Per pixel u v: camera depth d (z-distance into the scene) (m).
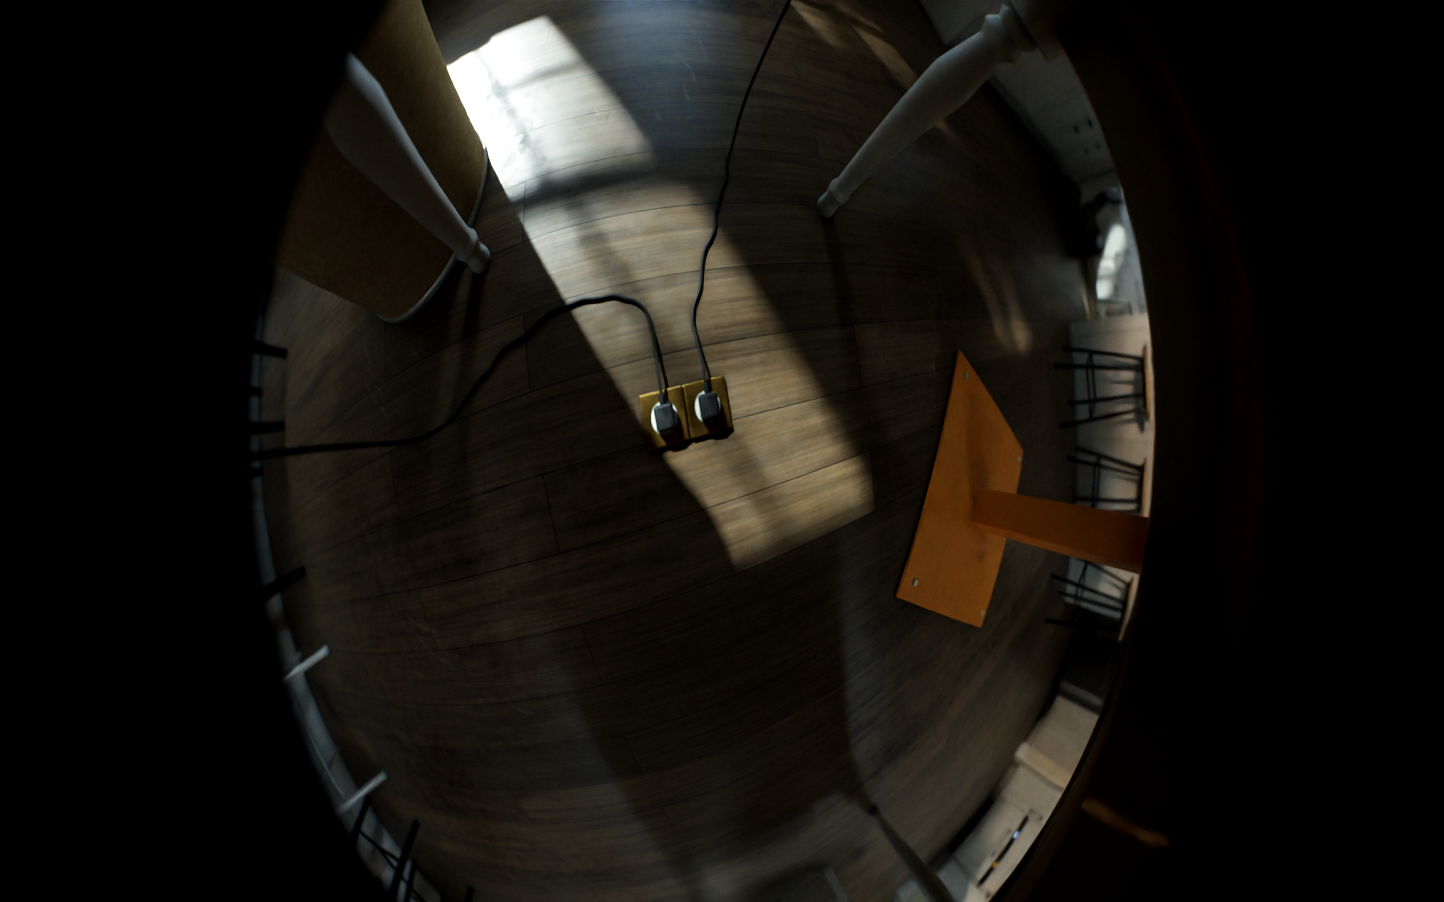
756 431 0.622
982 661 1.050
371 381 0.289
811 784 0.724
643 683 0.551
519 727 0.439
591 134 0.464
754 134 0.594
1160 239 0.089
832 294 0.677
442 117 0.183
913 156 0.787
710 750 0.607
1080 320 1.663
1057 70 0.693
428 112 0.145
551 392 0.479
